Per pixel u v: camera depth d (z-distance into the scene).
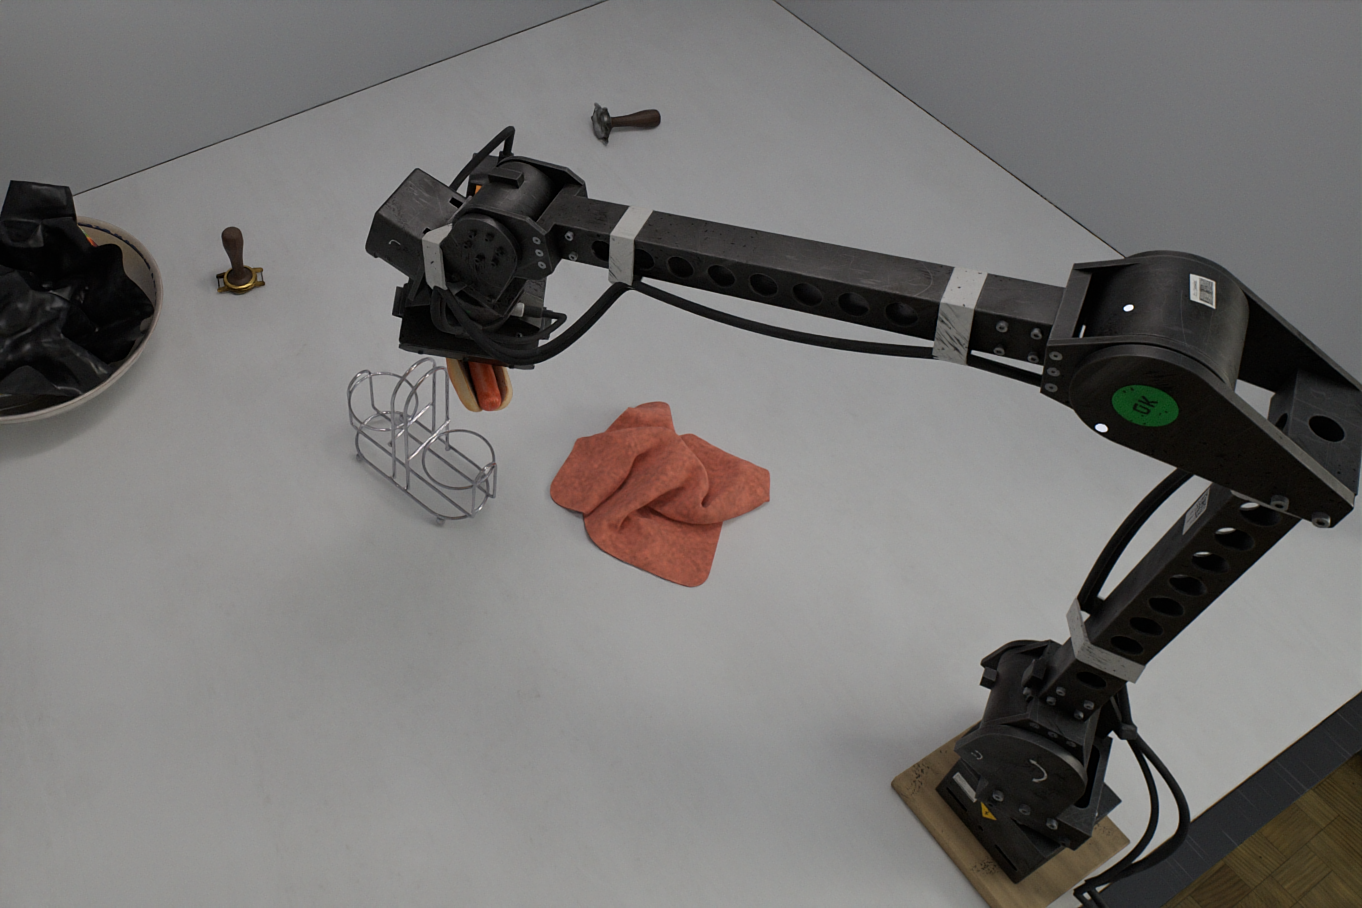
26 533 1.196
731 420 1.260
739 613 1.109
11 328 1.197
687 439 1.240
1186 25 1.229
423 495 1.210
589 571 1.144
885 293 0.675
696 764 1.015
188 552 1.175
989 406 1.260
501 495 1.206
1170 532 0.706
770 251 0.722
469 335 0.836
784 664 1.073
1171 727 1.022
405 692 1.068
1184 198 1.304
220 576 1.155
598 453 1.220
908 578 1.127
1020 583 1.119
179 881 0.966
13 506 1.219
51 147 1.477
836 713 1.041
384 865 0.969
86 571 1.164
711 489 1.186
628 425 1.243
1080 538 1.149
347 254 1.450
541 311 0.939
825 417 1.258
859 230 1.446
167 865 0.975
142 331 1.266
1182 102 1.265
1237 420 0.571
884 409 1.262
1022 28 1.410
